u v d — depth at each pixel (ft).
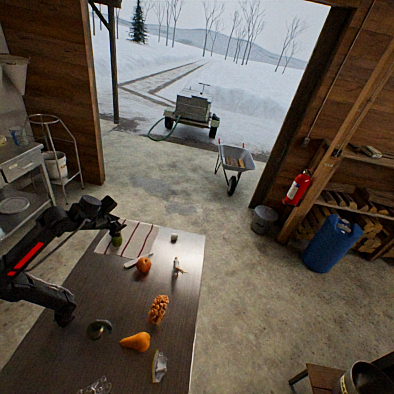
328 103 7.145
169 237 4.546
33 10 6.526
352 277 8.339
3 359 4.590
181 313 3.312
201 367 5.110
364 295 7.734
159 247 4.280
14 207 7.104
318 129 7.669
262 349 5.672
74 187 9.722
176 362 2.794
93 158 9.358
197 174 12.808
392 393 3.819
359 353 6.043
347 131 6.228
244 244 8.734
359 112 5.905
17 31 6.881
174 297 3.499
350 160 8.201
